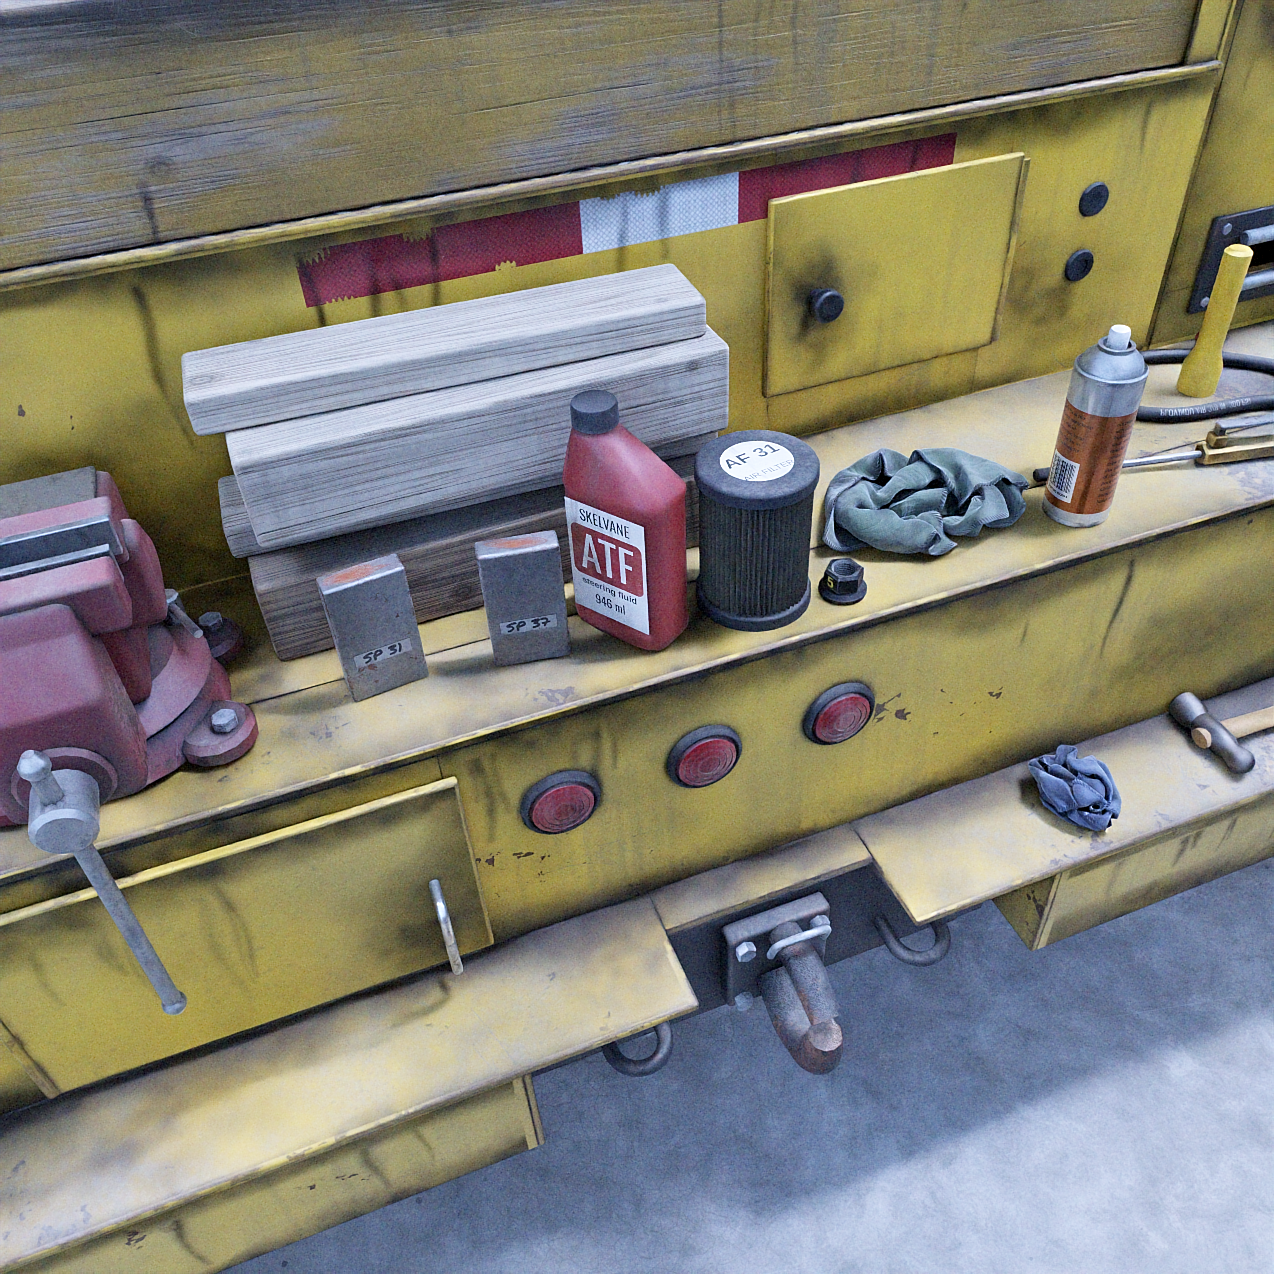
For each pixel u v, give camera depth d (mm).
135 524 828
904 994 1758
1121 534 1117
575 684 990
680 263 1099
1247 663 1339
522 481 1006
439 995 1100
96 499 797
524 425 970
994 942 1821
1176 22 1153
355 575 917
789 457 976
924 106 1110
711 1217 1521
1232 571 1209
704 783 1083
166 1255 1014
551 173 1018
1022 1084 1641
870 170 1112
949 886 1169
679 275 1026
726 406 1041
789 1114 1623
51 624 722
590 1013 1078
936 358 1289
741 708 1053
